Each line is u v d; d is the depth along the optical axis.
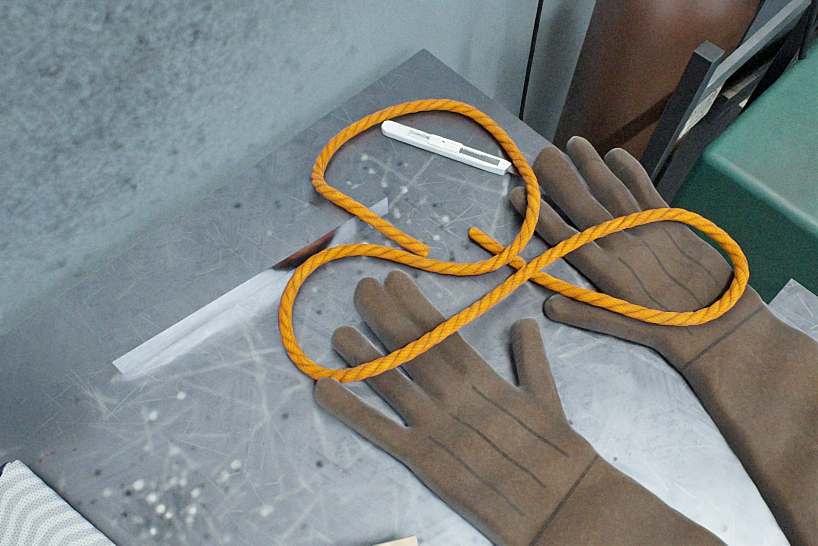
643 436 0.527
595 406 0.538
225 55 0.565
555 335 0.567
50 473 0.504
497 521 0.470
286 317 0.558
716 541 0.462
